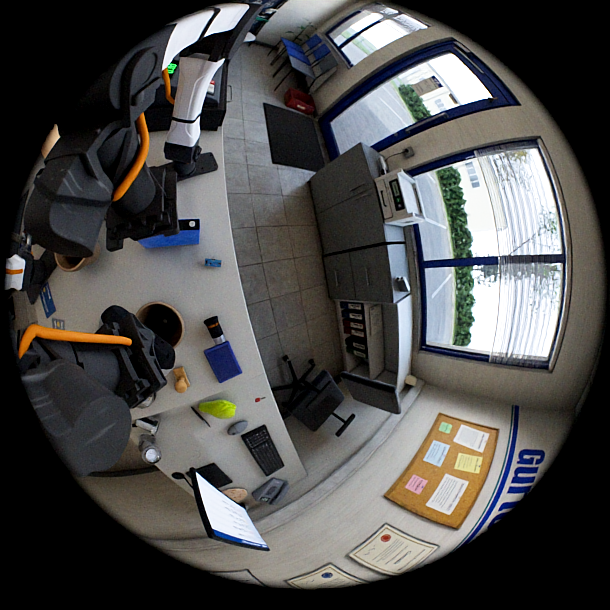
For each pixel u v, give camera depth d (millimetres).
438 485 467
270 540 312
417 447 849
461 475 443
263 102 1326
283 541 311
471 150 731
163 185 145
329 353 1945
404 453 843
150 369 127
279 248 1553
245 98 1192
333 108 1547
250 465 613
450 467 551
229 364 439
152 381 123
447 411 1050
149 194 124
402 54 541
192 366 387
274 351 1530
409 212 1027
